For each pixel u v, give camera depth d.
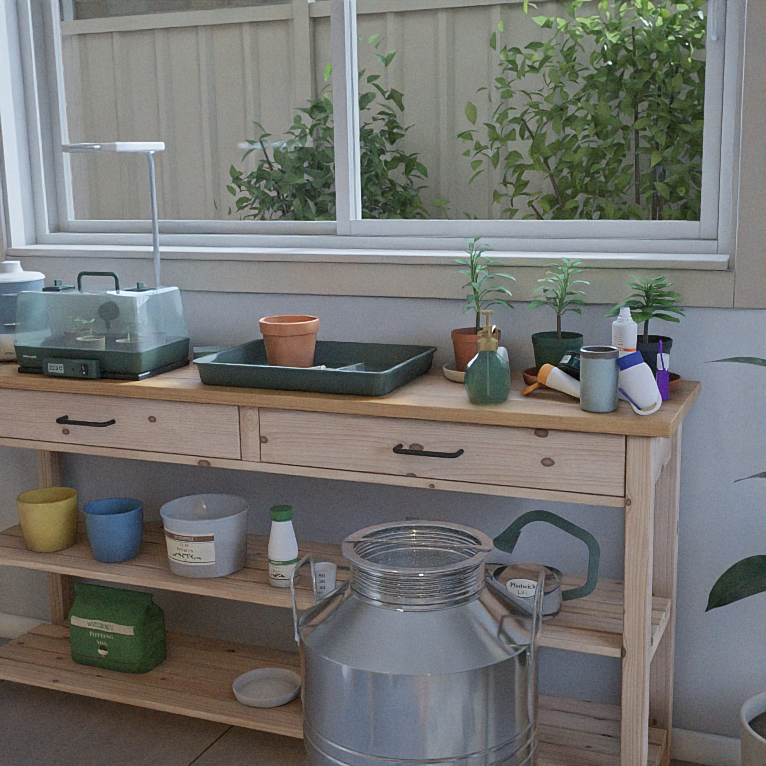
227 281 2.390
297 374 2.018
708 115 2.061
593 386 1.814
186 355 2.295
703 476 2.095
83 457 2.645
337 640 1.617
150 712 2.443
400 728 1.566
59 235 2.652
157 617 2.430
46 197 2.658
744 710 1.913
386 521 2.370
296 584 2.174
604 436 1.809
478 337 2.061
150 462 2.574
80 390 2.172
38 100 2.613
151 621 2.412
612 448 1.808
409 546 1.798
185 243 2.524
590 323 2.120
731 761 2.170
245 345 2.267
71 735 2.354
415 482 1.957
